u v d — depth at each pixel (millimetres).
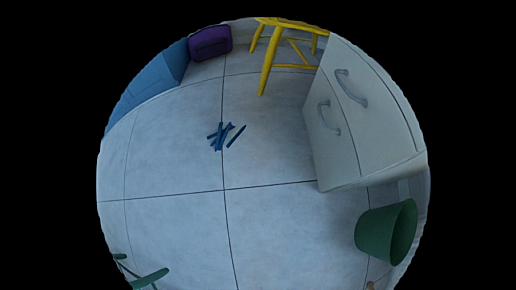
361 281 544
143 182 604
